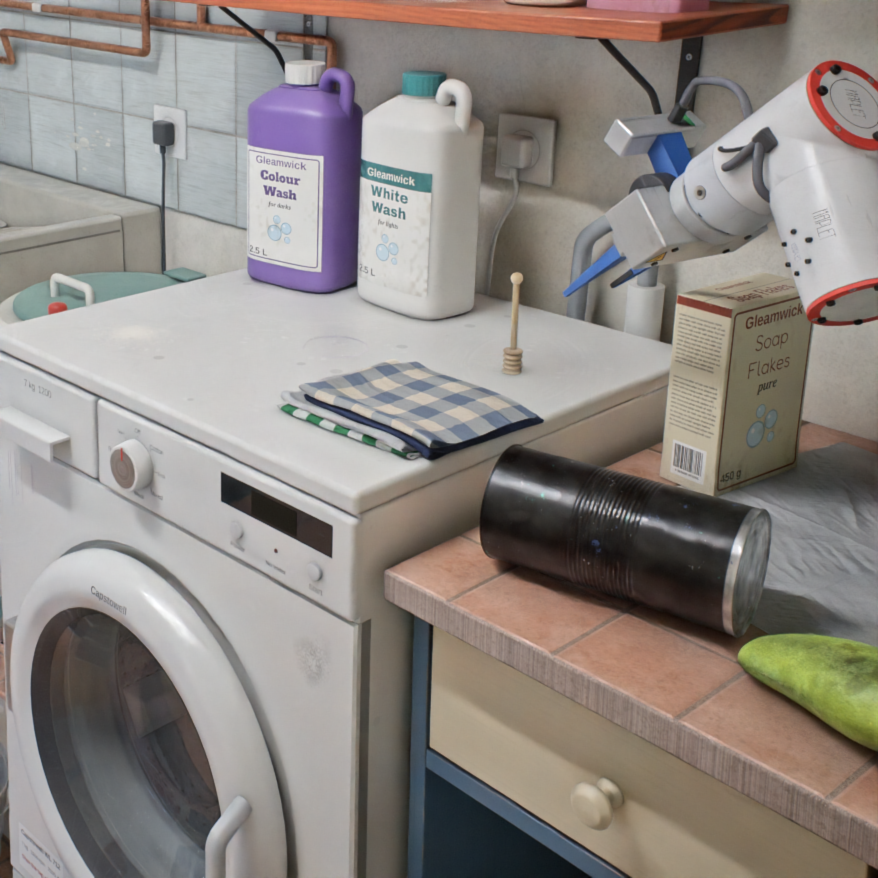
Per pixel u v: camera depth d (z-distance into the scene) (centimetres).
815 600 109.6
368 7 151.1
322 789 122.7
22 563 158.4
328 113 160.1
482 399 127.7
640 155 155.0
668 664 100.3
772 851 94.9
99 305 162.4
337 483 113.2
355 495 111.4
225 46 205.0
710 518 102.1
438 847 123.8
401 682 121.1
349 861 121.8
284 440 121.9
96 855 151.2
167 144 217.3
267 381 136.8
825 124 100.0
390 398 127.7
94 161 238.1
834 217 98.6
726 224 110.2
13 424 147.5
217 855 122.3
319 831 124.3
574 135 161.1
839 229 98.2
